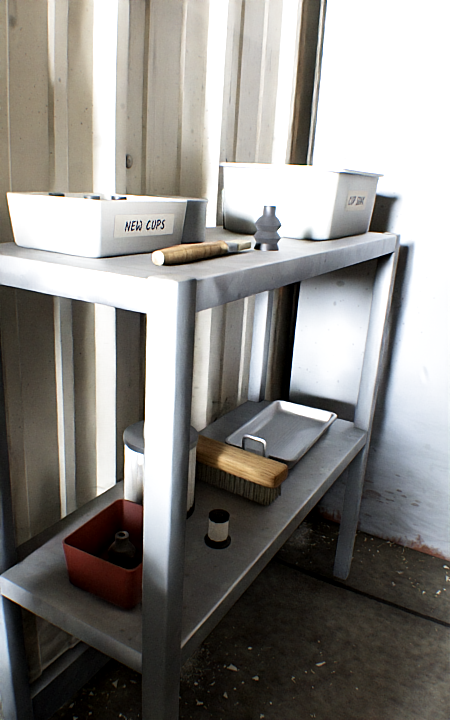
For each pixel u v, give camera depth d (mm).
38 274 428
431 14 887
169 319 376
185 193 791
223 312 963
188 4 709
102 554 596
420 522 1111
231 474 730
